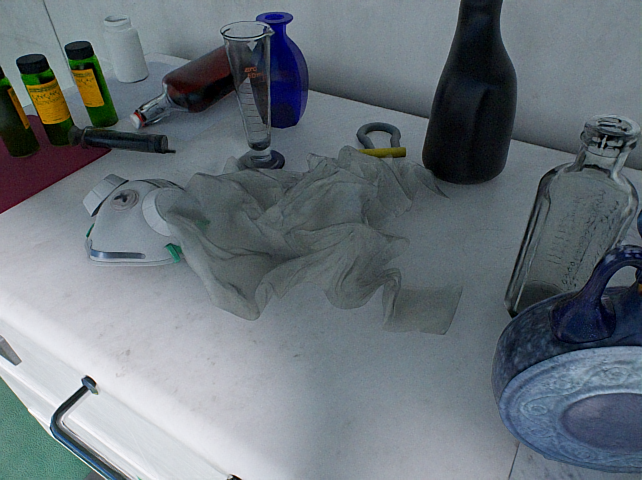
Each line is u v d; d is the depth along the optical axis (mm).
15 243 444
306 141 577
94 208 415
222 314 375
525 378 235
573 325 218
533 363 231
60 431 322
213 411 314
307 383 328
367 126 585
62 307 384
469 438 297
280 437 300
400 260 418
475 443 295
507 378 245
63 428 324
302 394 322
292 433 301
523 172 518
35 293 396
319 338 356
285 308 379
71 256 429
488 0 413
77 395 343
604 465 268
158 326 368
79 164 539
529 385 236
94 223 437
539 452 275
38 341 375
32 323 377
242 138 585
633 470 264
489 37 426
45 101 532
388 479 279
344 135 586
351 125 605
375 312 374
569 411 242
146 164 543
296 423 306
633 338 207
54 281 406
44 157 552
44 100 531
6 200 489
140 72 710
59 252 433
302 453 292
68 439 318
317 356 344
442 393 321
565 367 221
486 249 427
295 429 303
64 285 402
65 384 482
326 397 320
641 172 514
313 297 387
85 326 369
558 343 223
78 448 314
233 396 322
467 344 350
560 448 265
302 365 339
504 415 259
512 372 241
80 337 361
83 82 569
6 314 389
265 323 368
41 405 677
